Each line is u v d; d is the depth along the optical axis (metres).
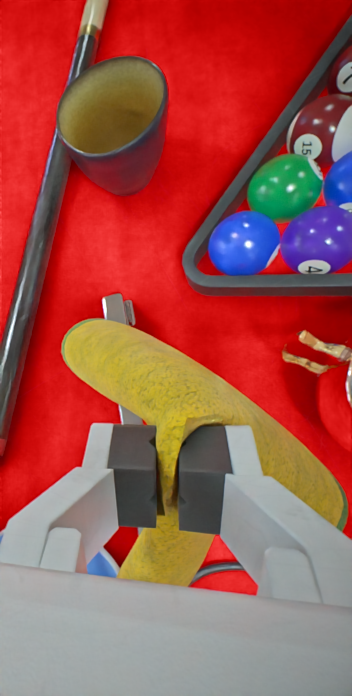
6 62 0.497
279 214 0.328
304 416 0.331
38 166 0.460
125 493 0.092
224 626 0.050
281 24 0.376
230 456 0.085
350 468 0.315
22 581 0.062
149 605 0.055
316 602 0.057
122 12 0.443
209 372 0.124
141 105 0.367
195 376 0.104
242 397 0.122
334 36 0.357
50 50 0.474
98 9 0.434
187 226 0.387
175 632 0.051
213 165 0.385
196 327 0.373
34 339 0.435
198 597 0.055
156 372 0.113
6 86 0.492
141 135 0.317
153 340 0.154
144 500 0.091
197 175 0.390
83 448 0.400
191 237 0.385
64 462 0.405
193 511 0.089
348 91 0.317
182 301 0.381
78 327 0.197
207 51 0.401
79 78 0.348
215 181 0.382
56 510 0.081
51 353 0.425
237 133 0.380
